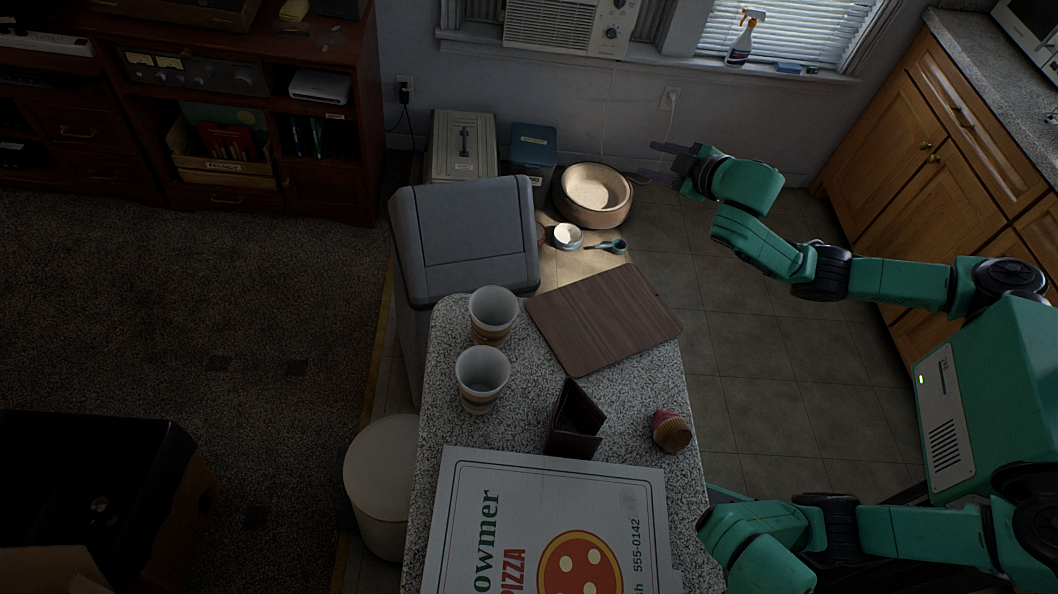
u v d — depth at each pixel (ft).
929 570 3.706
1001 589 6.358
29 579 3.901
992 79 6.576
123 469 5.415
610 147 9.159
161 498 4.658
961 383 2.959
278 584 5.484
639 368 3.784
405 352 6.535
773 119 8.792
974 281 3.115
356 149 7.395
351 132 7.493
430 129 8.444
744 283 8.426
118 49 6.187
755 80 8.219
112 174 7.328
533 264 5.157
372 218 7.951
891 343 8.102
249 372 6.657
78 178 7.412
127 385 6.382
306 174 7.281
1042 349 2.675
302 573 5.542
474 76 8.164
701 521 2.263
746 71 7.990
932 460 2.979
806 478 6.774
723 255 8.701
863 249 8.309
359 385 6.713
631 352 3.819
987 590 6.330
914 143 7.560
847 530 2.738
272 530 5.739
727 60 7.906
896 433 7.292
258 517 5.791
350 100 6.849
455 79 8.199
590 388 3.649
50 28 6.553
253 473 6.025
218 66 6.322
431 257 4.866
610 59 7.908
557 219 8.685
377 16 7.496
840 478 6.834
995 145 6.476
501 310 3.681
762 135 9.019
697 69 8.044
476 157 7.847
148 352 6.631
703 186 2.938
